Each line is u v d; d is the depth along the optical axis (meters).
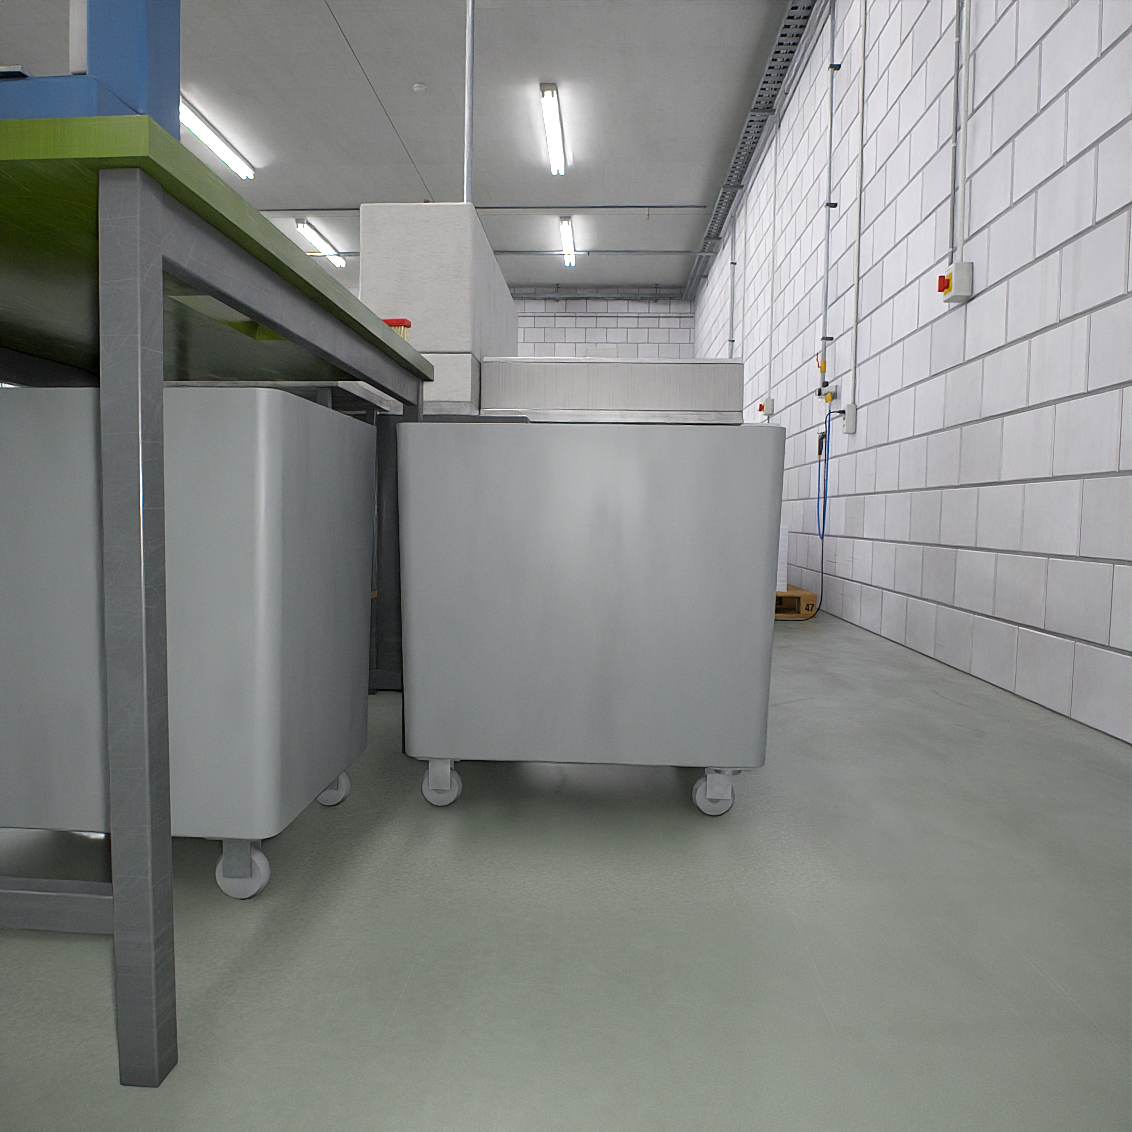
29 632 1.103
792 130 5.928
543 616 1.466
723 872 1.279
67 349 1.550
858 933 1.092
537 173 8.277
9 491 1.086
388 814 1.505
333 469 1.294
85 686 1.105
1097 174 2.203
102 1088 0.770
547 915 1.133
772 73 5.855
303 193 8.868
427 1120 0.741
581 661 1.469
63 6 5.521
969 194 2.991
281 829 1.138
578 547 1.451
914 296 3.526
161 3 0.855
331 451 1.281
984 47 2.869
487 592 1.467
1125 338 2.068
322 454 1.241
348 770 1.758
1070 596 2.303
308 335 1.152
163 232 0.767
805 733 2.118
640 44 5.949
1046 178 2.459
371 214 2.455
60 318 1.296
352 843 1.369
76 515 1.084
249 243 0.924
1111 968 1.006
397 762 1.821
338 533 1.333
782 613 4.637
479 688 1.484
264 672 1.094
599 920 1.121
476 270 2.526
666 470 1.430
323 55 6.144
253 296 0.969
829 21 4.940
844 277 4.580
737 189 7.905
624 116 7.050
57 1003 0.903
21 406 1.075
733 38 5.848
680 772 1.781
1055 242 2.402
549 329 12.559
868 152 4.172
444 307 2.462
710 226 9.021
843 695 2.582
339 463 1.322
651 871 1.280
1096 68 2.195
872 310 4.090
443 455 1.450
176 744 1.105
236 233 0.891
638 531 1.443
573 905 1.164
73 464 1.078
